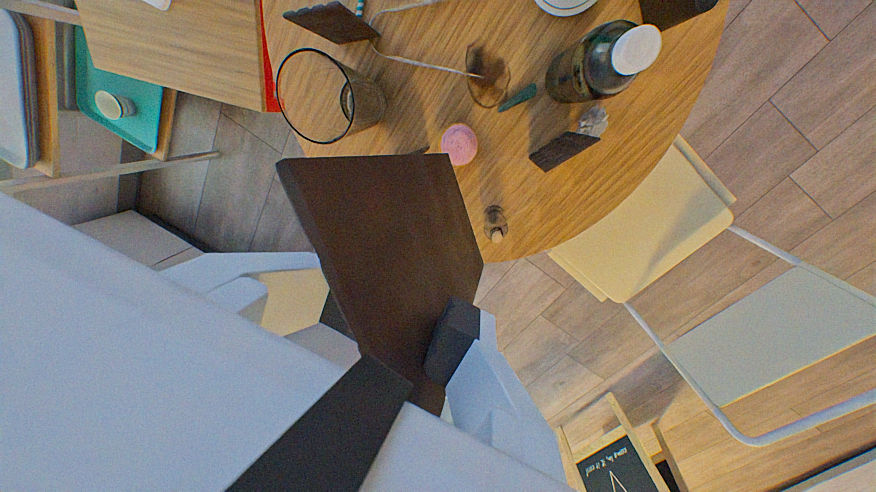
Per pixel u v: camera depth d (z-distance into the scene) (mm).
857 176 1041
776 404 1529
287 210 1367
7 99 677
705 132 1037
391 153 462
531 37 377
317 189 52
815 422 483
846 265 1180
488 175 460
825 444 1611
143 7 523
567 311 1430
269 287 54
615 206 458
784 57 923
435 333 80
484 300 1459
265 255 56
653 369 1523
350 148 466
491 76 401
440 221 114
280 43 413
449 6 373
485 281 1410
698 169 687
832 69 923
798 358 532
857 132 985
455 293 109
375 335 57
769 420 1582
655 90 386
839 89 942
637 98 392
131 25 538
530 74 395
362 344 55
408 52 400
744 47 924
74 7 843
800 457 1676
